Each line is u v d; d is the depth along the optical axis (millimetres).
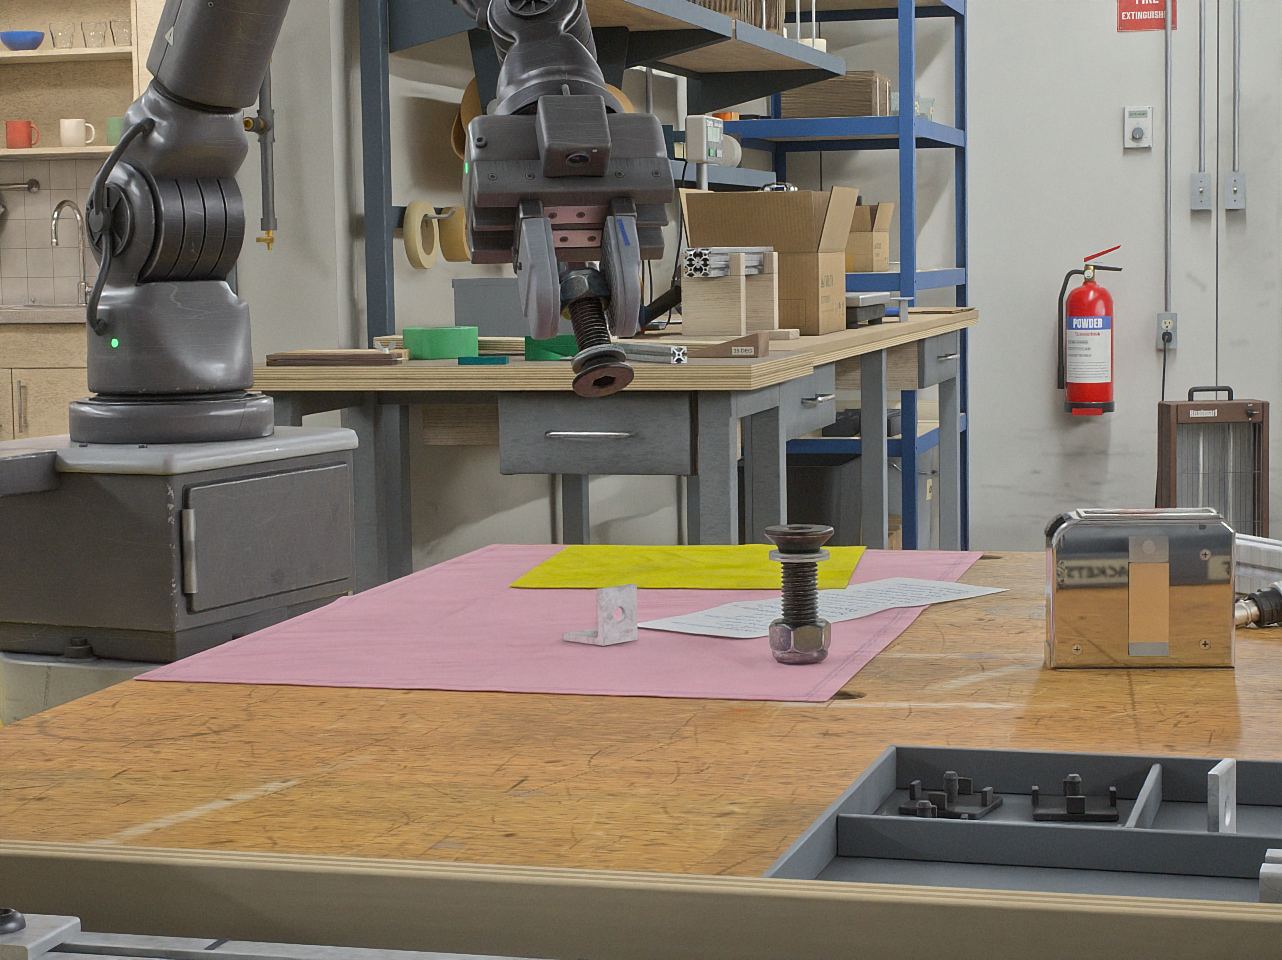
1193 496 7422
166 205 1552
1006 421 7848
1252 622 1158
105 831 775
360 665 1074
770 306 4737
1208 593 1027
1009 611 1205
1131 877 683
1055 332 7783
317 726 941
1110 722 923
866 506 5481
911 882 681
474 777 845
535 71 1233
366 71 4437
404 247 4761
